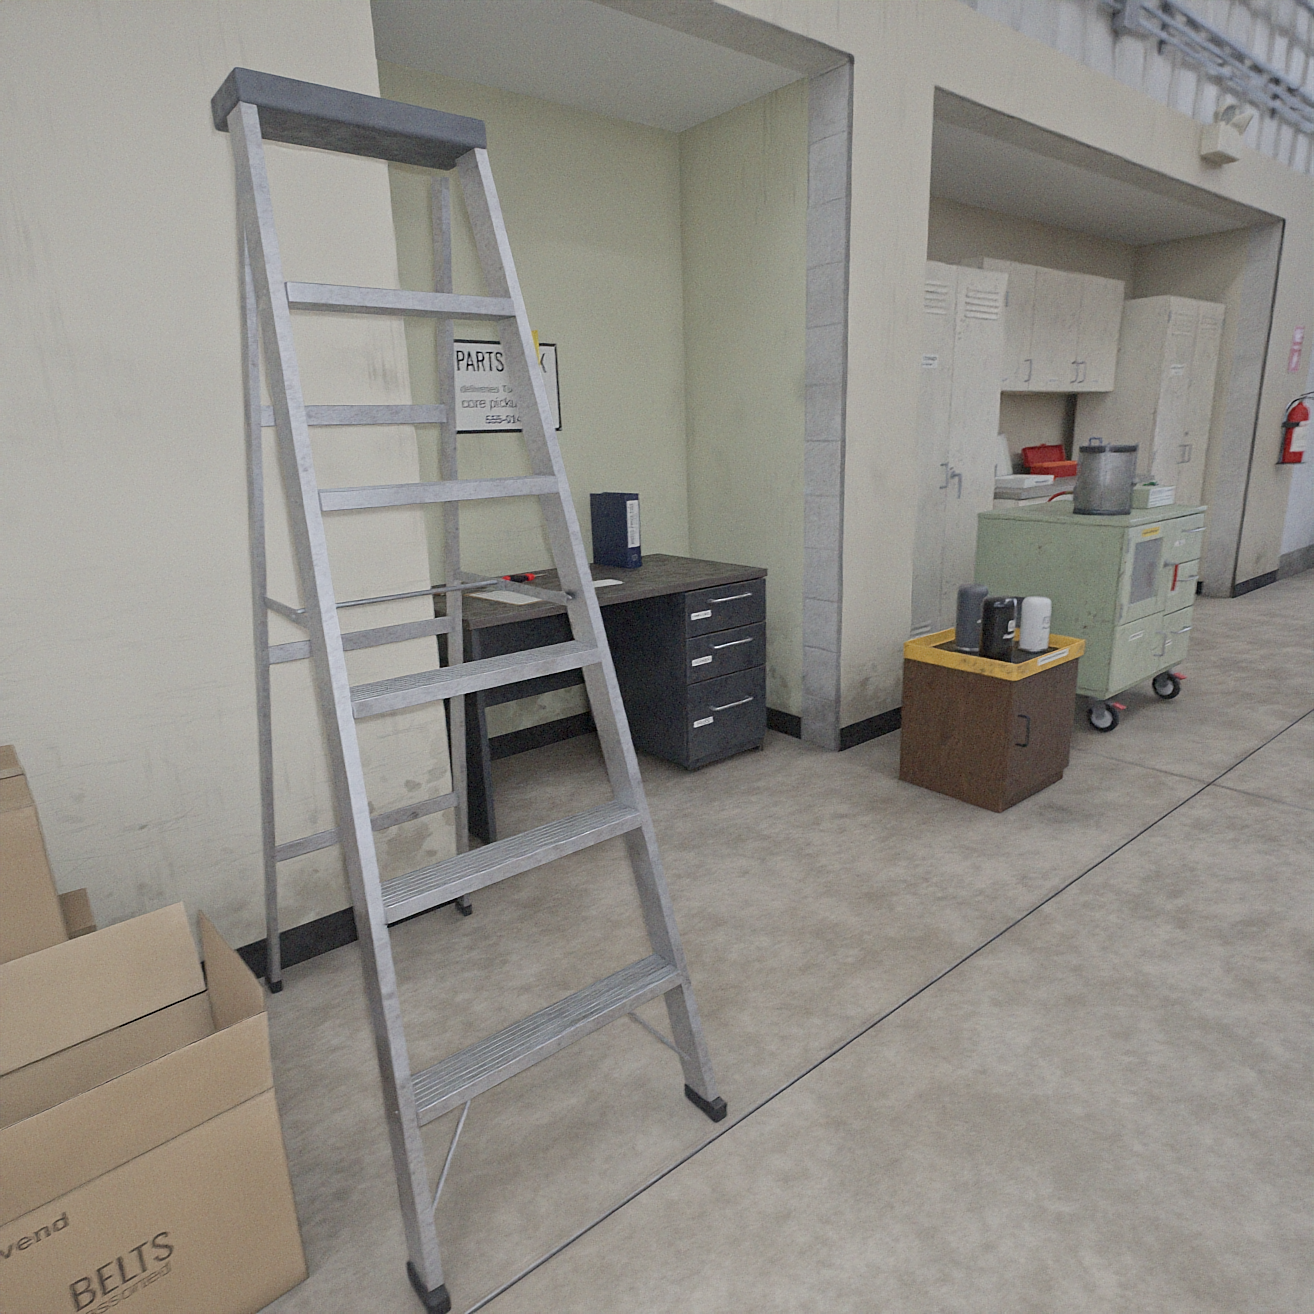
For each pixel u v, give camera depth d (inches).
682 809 116.10
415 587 85.30
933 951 83.09
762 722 133.81
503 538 129.91
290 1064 70.77
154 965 56.04
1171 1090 65.03
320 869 84.34
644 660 128.94
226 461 72.56
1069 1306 49.45
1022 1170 58.51
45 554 65.81
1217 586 239.56
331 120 51.32
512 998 78.17
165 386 68.80
